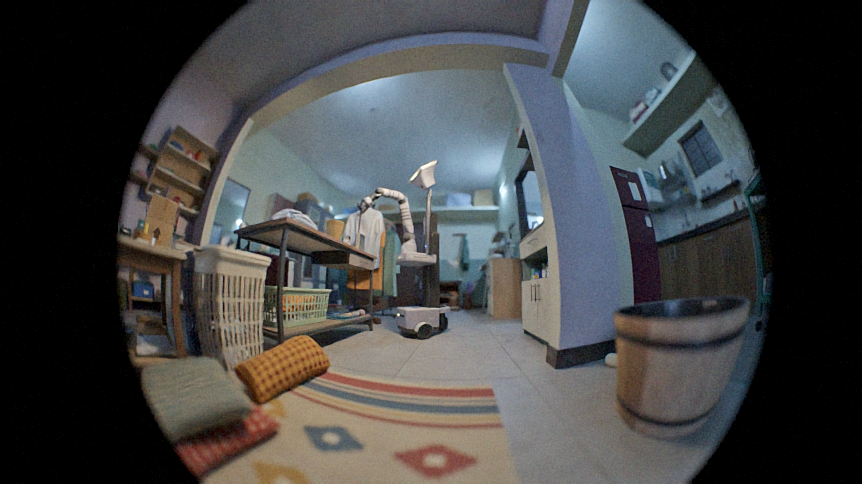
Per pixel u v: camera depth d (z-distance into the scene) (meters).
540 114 0.990
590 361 0.759
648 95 0.844
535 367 0.844
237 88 0.821
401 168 3.826
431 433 0.405
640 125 1.206
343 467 0.229
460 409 0.533
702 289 0.702
